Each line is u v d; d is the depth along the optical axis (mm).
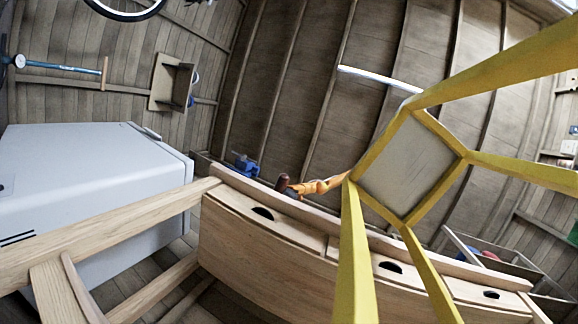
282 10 1854
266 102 2084
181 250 873
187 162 763
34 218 197
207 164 1726
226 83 2276
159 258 753
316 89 1843
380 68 1563
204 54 1818
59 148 407
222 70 2214
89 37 712
